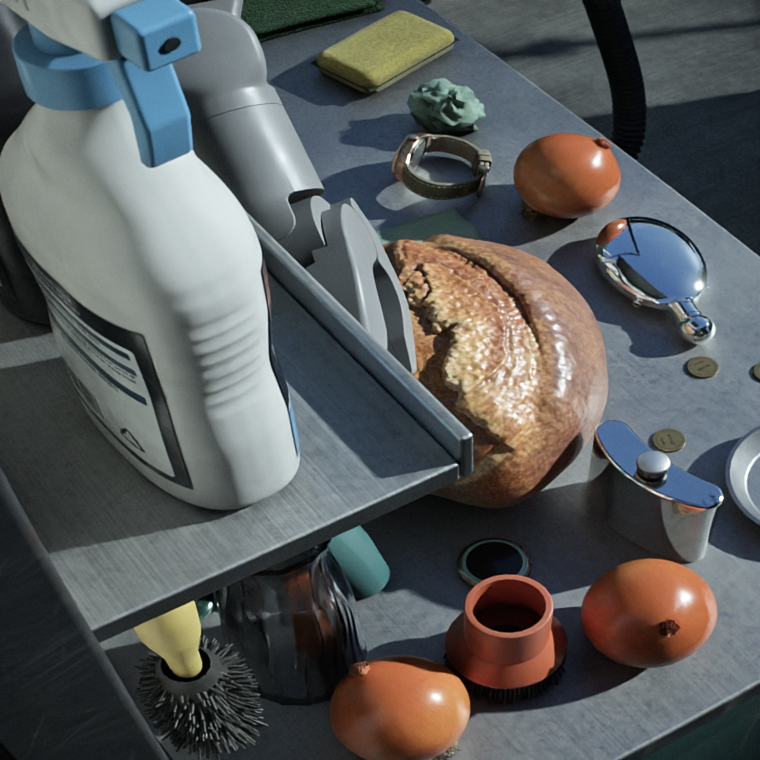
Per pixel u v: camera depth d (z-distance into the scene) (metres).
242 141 0.888
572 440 1.000
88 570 0.559
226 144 0.888
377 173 1.273
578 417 0.994
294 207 0.896
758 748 1.160
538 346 0.997
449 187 1.222
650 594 0.920
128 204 0.442
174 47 0.365
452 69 1.359
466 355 0.978
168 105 0.398
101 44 0.370
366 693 0.887
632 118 2.307
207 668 0.855
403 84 1.348
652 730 0.938
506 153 1.284
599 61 2.668
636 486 0.969
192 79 0.886
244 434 0.529
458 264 1.037
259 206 0.886
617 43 2.157
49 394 0.614
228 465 0.540
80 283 0.468
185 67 0.885
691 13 2.757
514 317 1.008
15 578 0.413
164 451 0.539
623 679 0.963
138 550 0.564
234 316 0.475
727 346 1.139
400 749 0.881
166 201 0.445
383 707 0.879
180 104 0.399
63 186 0.446
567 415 0.986
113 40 0.371
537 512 1.050
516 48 2.698
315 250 0.879
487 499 0.996
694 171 2.476
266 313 0.491
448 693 0.892
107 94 0.421
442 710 0.884
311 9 1.407
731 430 1.089
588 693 0.958
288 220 0.884
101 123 0.432
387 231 1.228
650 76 2.637
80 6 0.363
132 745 0.541
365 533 0.999
